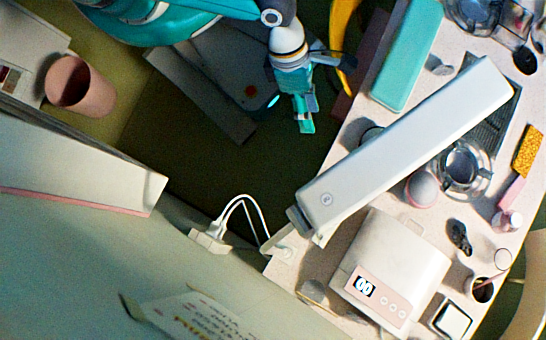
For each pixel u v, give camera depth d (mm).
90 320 350
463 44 710
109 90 1920
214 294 621
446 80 752
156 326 396
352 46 1424
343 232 937
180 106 1848
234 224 1772
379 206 884
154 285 517
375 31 1036
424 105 463
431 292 774
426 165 810
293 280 1012
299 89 637
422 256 768
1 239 420
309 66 622
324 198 555
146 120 1938
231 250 1172
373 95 824
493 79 397
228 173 1767
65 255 463
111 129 2032
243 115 1566
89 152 656
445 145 456
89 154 659
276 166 1657
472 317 753
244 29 1462
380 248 819
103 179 727
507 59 649
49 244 471
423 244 764
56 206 643
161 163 1920
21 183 585
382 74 799
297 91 644
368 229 841
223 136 1762
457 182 771
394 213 865
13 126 514
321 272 973
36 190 616
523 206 680
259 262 1270
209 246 957
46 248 455
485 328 1236
